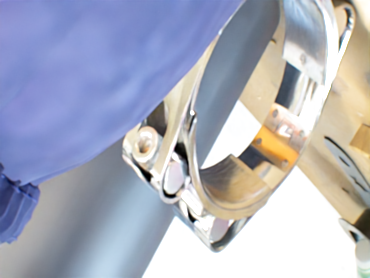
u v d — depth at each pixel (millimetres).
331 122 485
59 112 141
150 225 357
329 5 307
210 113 360
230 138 677
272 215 699
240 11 355
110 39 136
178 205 321
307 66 328
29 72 134
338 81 412
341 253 726
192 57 153
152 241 363
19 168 148
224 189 320
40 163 149
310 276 719
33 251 337
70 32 133
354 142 431
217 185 321
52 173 165
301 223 709
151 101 152
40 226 338
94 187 341
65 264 339
